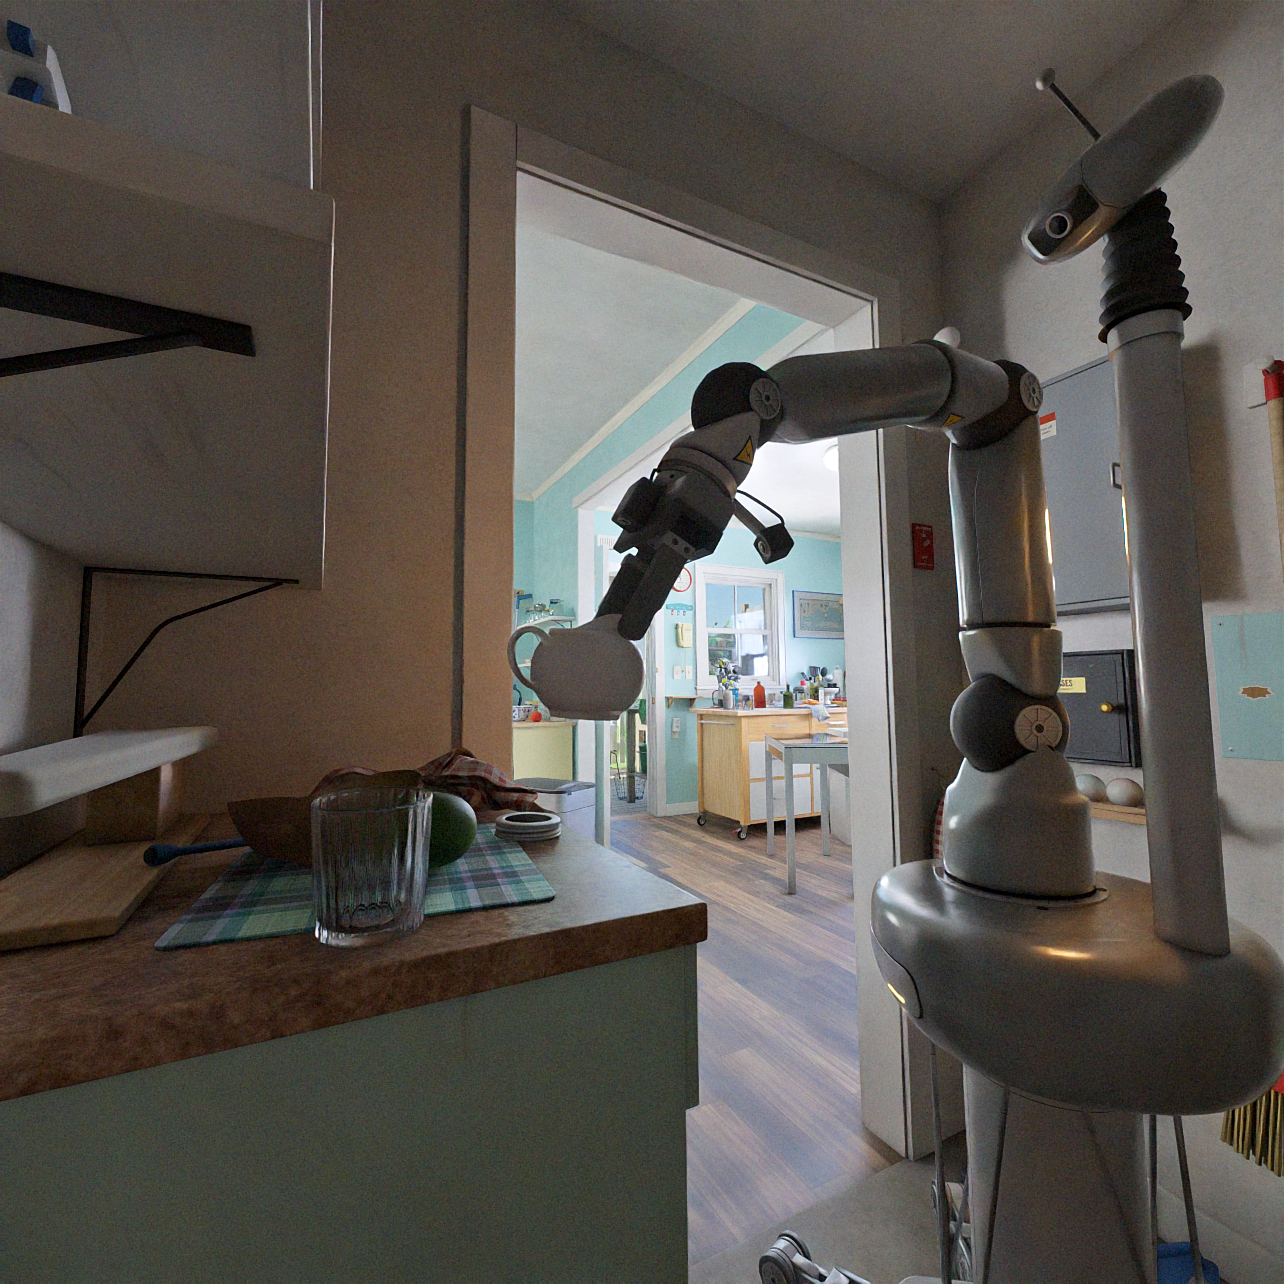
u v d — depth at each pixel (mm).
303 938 423
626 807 5623
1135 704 1218
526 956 419
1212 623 1170
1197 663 556
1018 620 703
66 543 645
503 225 1127
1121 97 1337
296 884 534
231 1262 342
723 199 1385
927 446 1636
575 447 3958
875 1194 1316
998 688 713
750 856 3955
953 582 1642
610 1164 443
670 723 5329
